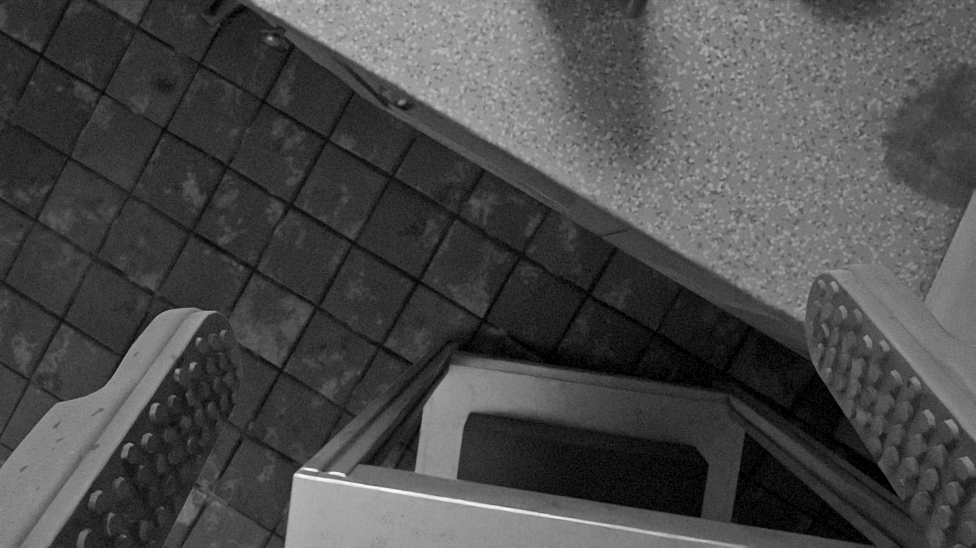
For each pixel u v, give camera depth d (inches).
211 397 4.60
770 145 17.41
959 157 17.07
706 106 17.48
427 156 53.86
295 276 55.11
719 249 17.62
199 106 55.00
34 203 56.41
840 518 52.89
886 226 17.30
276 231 55.27
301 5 18.11
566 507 22.20
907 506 3.68
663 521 22.13
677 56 17.47
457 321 54.33
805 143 17.34
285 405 55.66
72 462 3.39
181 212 55.54
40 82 55.88
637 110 17.61
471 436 44.61
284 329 55.37
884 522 26.15
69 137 55.92
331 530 21.65
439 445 48.85
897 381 3.67
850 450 52.80
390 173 54.23
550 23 17.66
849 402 4.24
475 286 54.08
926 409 3.45
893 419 3.77
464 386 48.52
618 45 17.56
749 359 52.82
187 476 4.16
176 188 55.48
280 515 56.37
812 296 4.73
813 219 17.42
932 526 3.46
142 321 56.44
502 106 17.85
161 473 3.88
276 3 18.15
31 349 57.01
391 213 54.30
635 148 17.65
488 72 17.83
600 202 17.79
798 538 22.24
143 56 55.15
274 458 55.94
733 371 52.95
